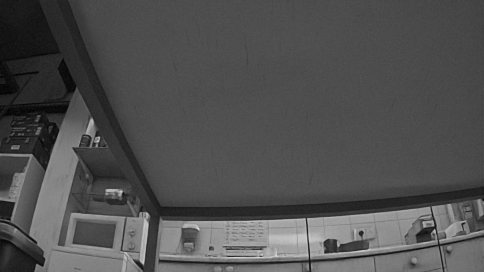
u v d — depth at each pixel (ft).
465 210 7.412
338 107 2.732
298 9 2.025
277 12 2.049
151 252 3.807
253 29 2.159
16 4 9.955
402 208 3.998
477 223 7.260
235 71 2.451
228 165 3.414
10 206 7.096
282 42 2.238
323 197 3.961
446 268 5.179
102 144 7.542
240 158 3.316
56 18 1.872
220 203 4.074
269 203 4.067
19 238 4.986
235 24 2.129
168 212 4.123
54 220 6.825
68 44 2.048
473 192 3.917
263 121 2.884
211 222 8.055
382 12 1.991
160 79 2.511
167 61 2.374
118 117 2.852
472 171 3.592
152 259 3.752
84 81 2.325
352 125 2.909
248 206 4.122
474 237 5.455
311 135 3.026
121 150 3.004
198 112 2.802
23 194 7.142
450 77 2.393
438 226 7.599
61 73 9.857
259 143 3.125
